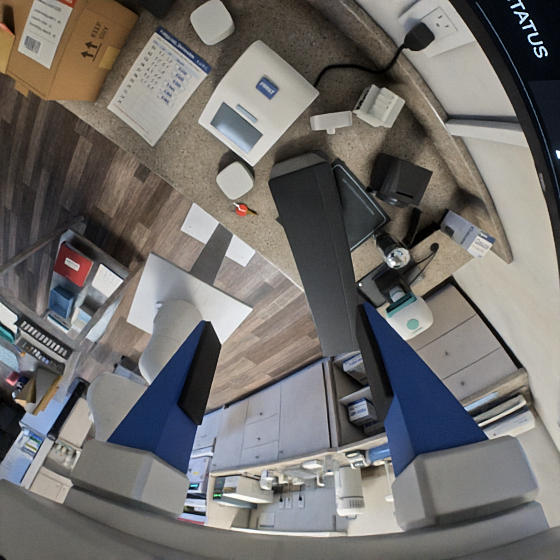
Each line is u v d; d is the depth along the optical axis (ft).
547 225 0.797
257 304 6.268
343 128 1.391
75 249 4.943
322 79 1.230
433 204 1.569
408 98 1.126
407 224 1.701
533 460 2.581
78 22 0.774
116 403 1.458
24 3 0.649
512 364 2.885
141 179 4.664
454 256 1.777
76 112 1.460
